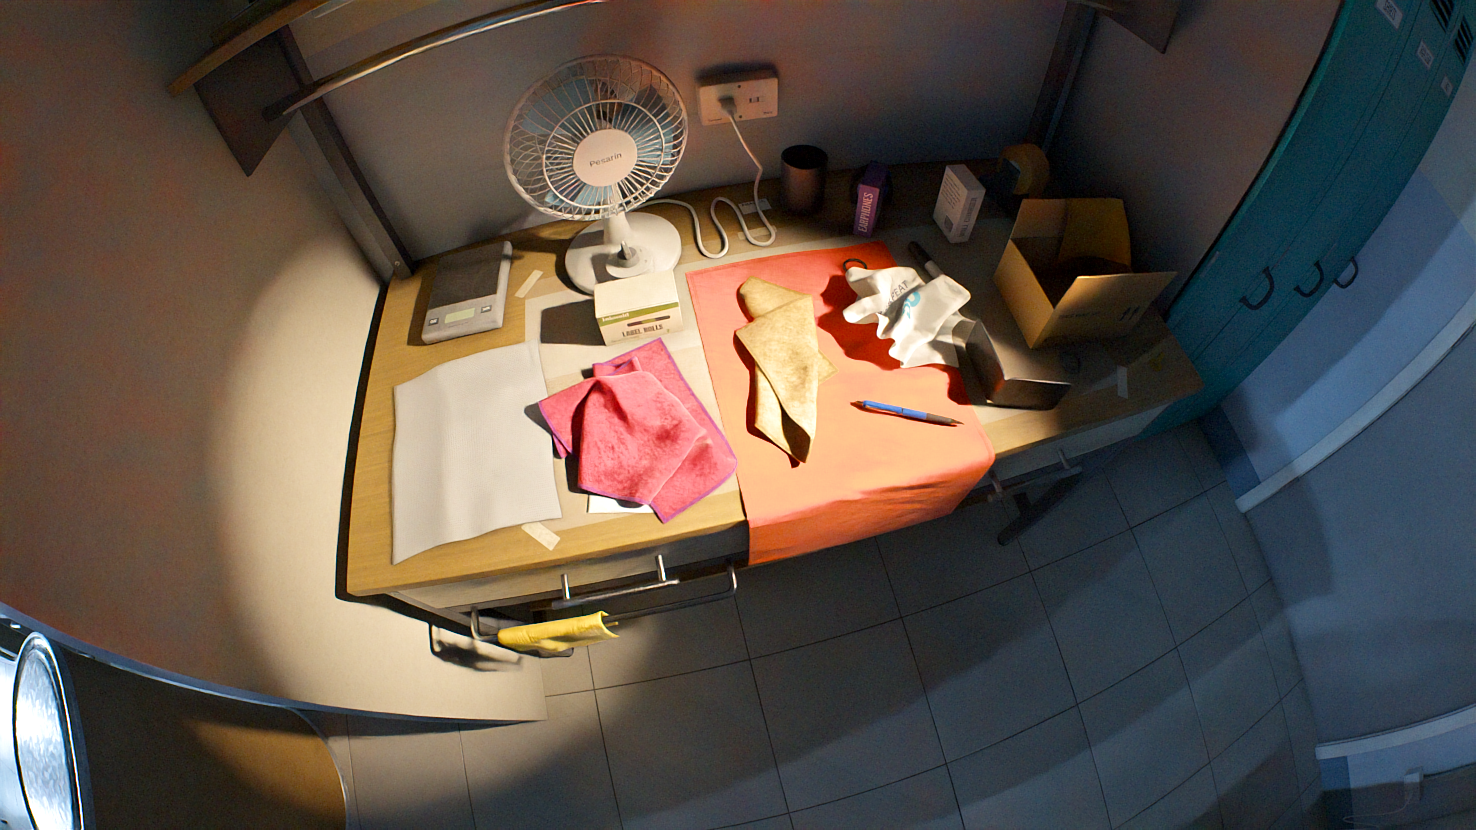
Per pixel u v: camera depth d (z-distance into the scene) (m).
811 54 0.728
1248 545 1.299
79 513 0.207
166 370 0.345
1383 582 0.741
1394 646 0.655
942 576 1.353
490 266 0.797
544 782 1.101
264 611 0.431
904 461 0.631
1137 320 0.692
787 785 1.102
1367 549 0.818
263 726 0.897
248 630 0.396
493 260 0.804
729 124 0.814
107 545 0.234
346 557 0.625
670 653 1.279
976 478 0.676
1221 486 1.418
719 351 0.724
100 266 0.245
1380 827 0.444
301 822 0.805
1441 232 0.455
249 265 0.495
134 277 0.296
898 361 0.707
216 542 0.384
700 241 0.830
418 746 1.126
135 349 0.300
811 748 1.147
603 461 0.633
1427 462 0.602
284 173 0.567
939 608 1.309
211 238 0.419
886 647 1.266
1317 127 0.399
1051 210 0.672
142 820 0.354
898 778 1.094
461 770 1.102
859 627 1.297
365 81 0.565
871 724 1.169
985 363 0.663
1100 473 1.476
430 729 1.153
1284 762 0.897
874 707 1.191
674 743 1.162
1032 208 0.667
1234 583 1.243
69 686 0.345
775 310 0.735
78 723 0.319
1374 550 0.790
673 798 1.090
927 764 1.106
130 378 0.291
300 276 0.613
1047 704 1.151
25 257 0.144
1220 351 0.992
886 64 0.761
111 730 0.399
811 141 0.874
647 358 0.719
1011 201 0.854
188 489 0.358
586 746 1.154
